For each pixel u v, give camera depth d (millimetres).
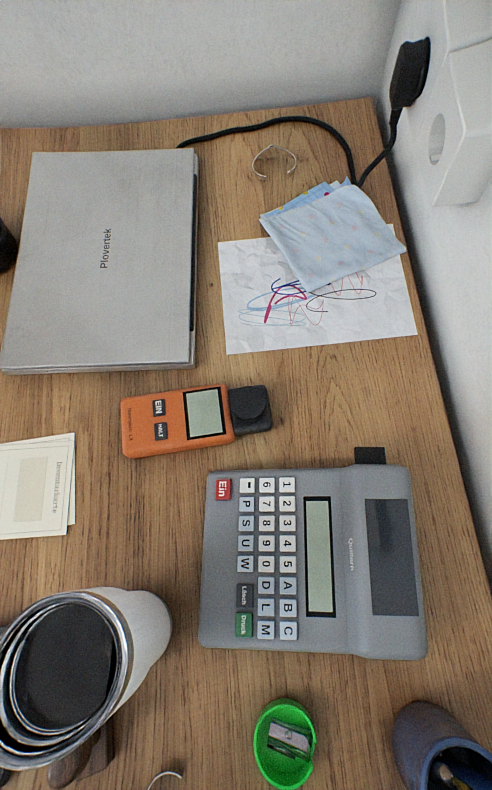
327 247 596
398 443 512
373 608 397
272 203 629
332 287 581
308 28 625
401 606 397
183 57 640
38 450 522
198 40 624
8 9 605
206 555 455
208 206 631
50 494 505
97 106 691
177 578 474
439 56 410
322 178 640
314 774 418
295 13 611
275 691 438
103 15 602
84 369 545
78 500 504
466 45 397
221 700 437
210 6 597
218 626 432
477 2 404
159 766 424
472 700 431
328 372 543
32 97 679
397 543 414
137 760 426
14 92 675
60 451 521
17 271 579
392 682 437
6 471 516
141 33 615
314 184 637
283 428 523
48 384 552
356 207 616
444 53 401
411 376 538
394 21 635
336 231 604
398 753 395
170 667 448
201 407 506
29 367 536
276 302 577
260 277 590
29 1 598
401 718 413
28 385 552
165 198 609
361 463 471
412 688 435
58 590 475
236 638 425
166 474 510
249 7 601
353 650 401
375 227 605
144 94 679
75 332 548
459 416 529
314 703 434
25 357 539
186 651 452
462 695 433
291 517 448
